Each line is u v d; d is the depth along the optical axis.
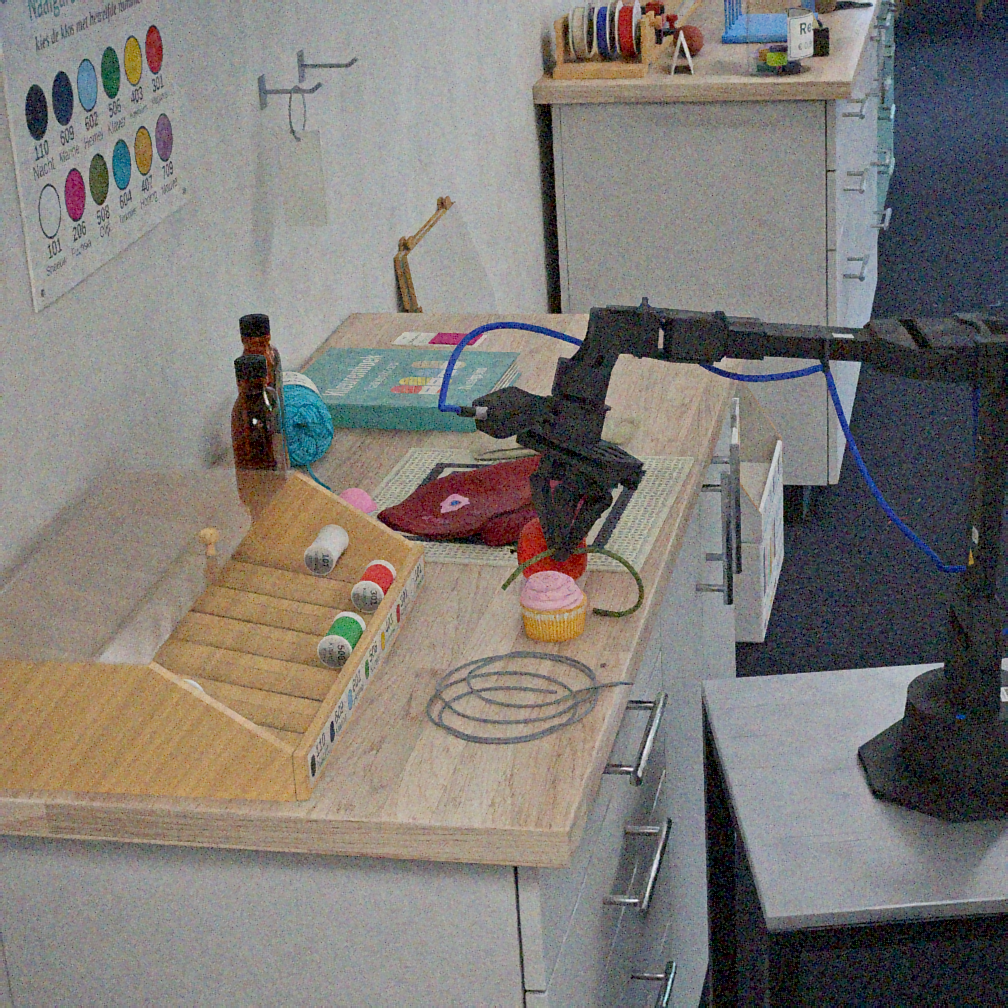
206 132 2.487
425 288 3.346
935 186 6.972
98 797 1.803
